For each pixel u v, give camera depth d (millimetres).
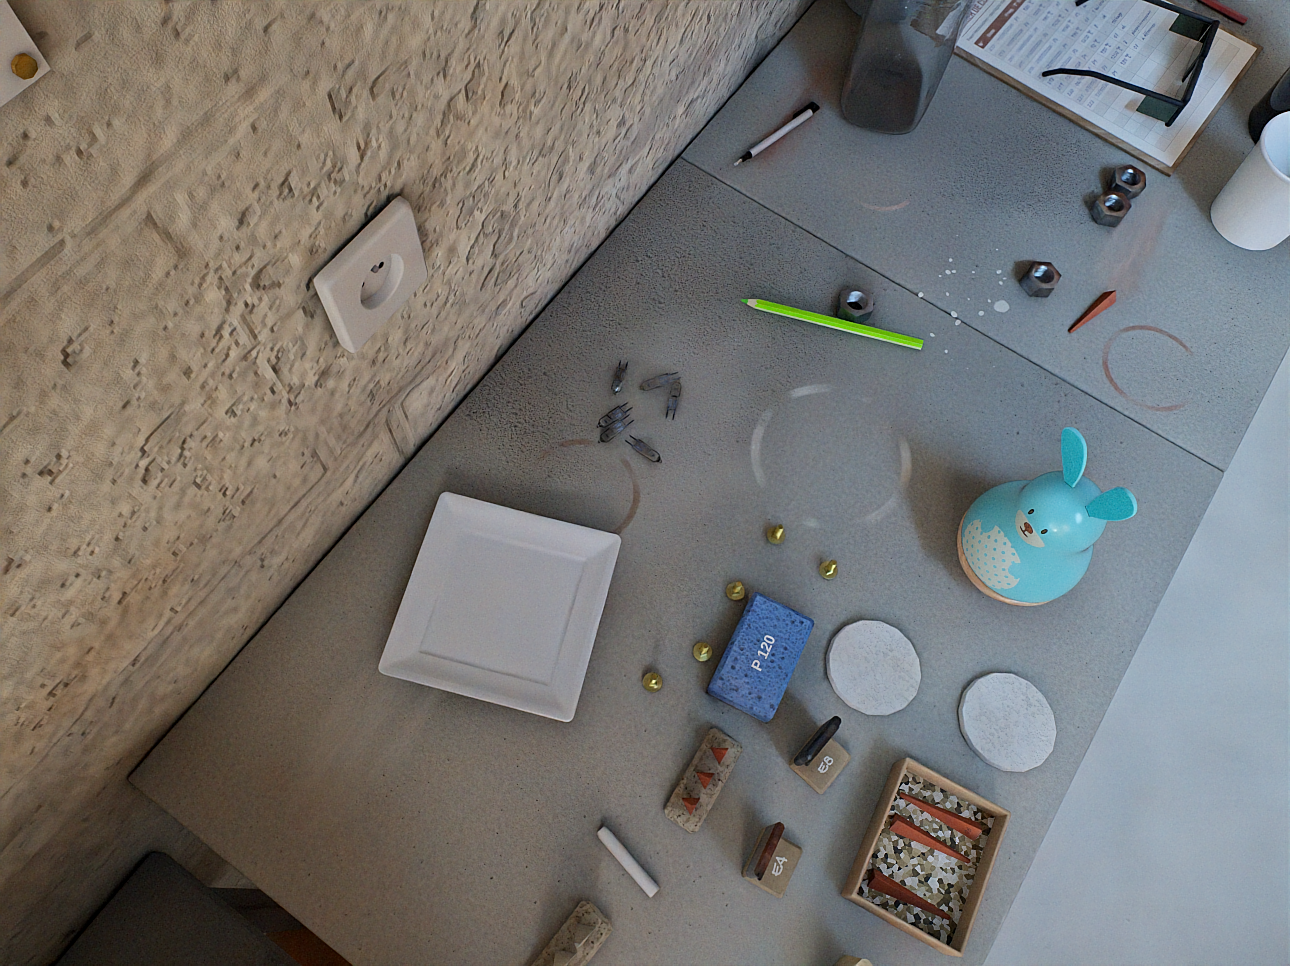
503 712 781
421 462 861
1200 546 1800
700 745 779
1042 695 803
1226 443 911
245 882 1174
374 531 834
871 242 979
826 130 1031
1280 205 934
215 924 847
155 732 751
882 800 757
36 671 582
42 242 421
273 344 603
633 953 719
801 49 1073
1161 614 1745
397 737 769
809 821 761
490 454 867
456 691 767
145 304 493
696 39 886
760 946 725
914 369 924
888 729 792
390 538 832
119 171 434
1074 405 918
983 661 818
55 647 584
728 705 791
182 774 750
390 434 811
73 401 488
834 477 876
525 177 757
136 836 831
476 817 749
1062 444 710
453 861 737
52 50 375
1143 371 937
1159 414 919
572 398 893
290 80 489
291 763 758
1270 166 914
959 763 785
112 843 795
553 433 878
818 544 851
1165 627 1736
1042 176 1022
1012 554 761
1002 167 1024
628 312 932
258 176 508
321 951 1273
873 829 741
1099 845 1587
